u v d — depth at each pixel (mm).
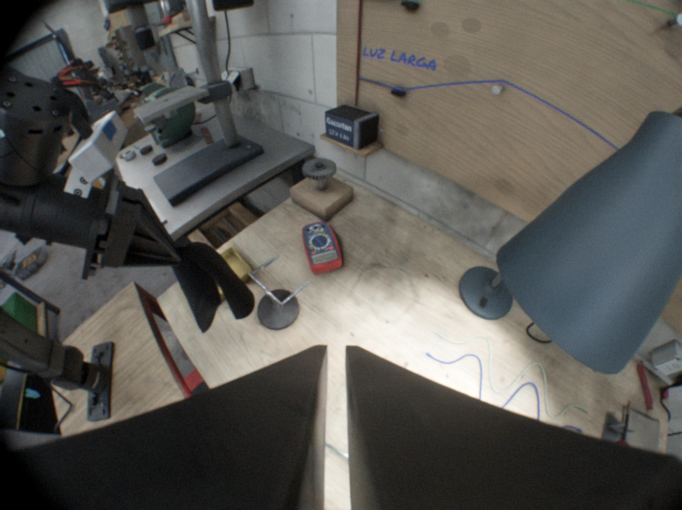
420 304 496
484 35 270
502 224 501
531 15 209
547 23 204
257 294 484
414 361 421
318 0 387
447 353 432
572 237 117
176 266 247
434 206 603
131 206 166
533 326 470
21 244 1289
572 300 111
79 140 119
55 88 68
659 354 325
